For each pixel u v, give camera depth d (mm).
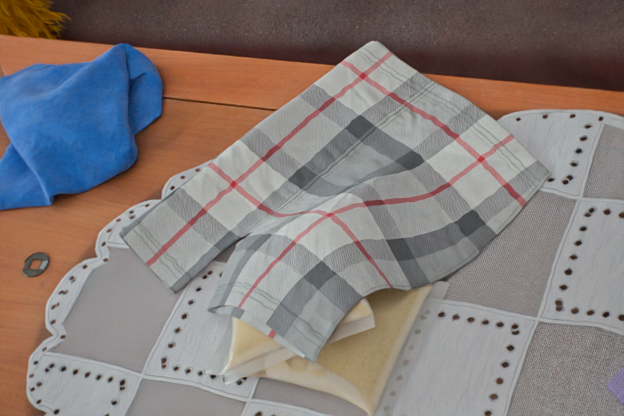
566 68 1312
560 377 919
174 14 1494
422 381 951
